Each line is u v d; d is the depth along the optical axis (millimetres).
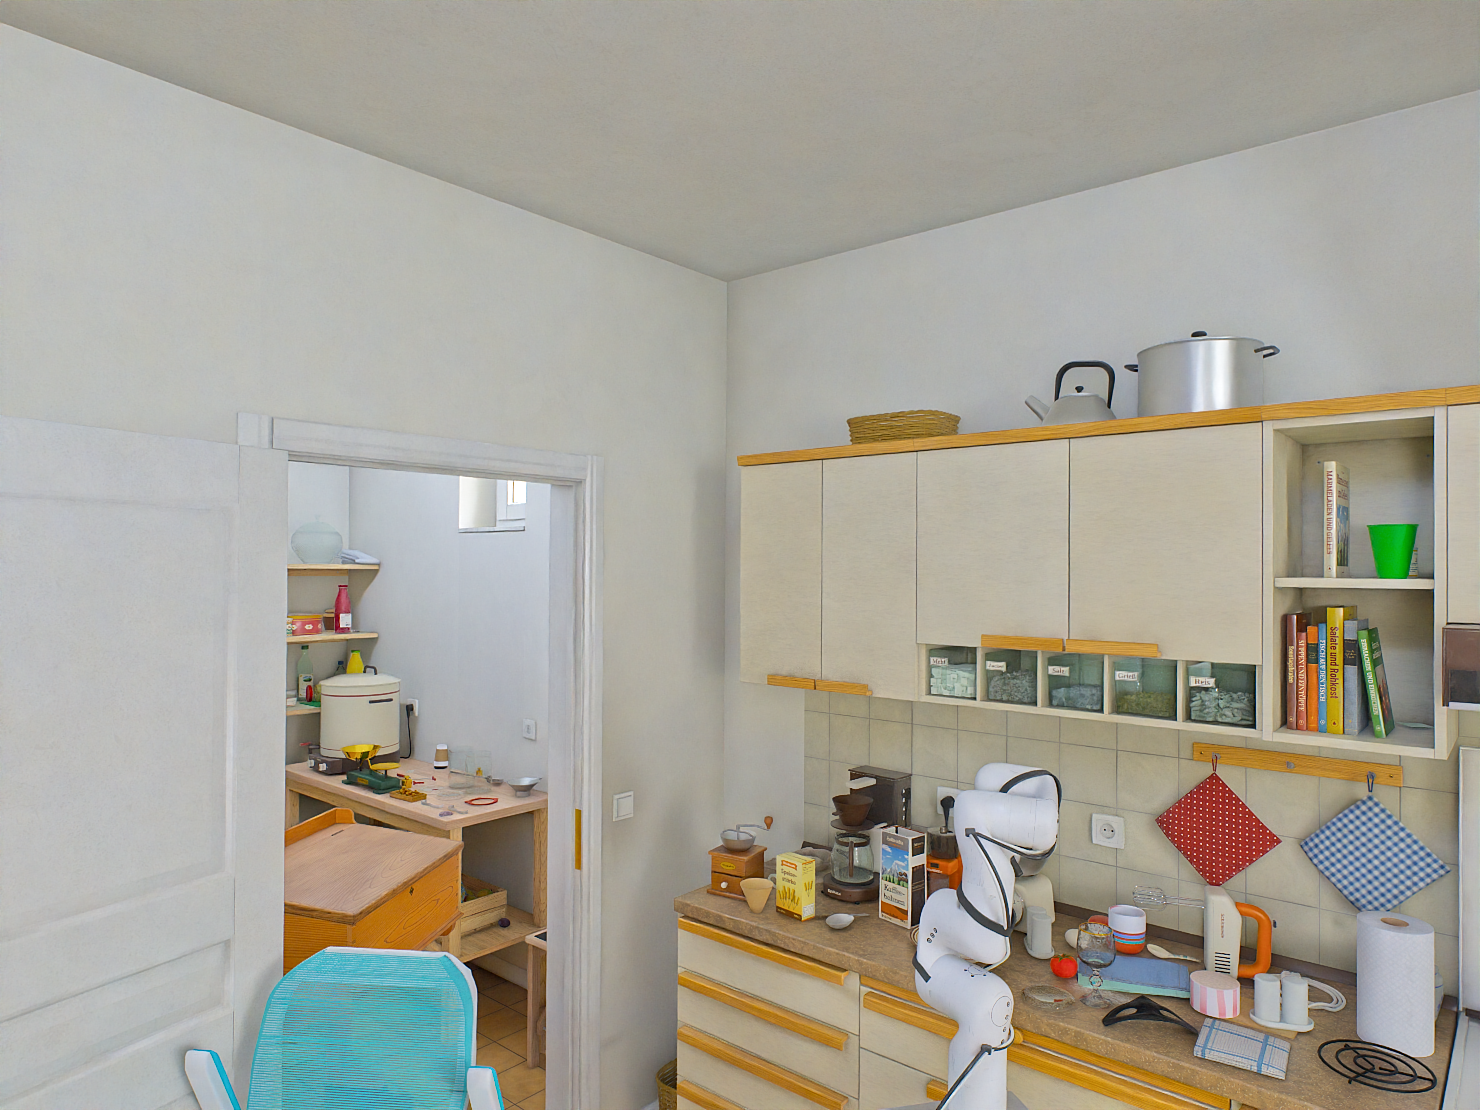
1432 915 1991
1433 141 2006
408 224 2375
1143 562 2064
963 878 1585
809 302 3073
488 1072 1730
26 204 1774
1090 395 2311
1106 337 2449
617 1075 2910
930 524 2405
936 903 1625
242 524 1980
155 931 1823
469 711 4299
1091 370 2473
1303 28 1739
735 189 2494
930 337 2783
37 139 1787
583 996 2791
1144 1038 1831
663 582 3065
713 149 2257
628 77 1927
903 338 2842
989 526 2300
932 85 1952
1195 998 1941
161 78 1942
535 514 3999
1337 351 2115
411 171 2381
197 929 1896
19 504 1630
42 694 1656
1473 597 1693
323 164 2208
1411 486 2009
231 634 1966
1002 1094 1537
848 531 2568
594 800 2819
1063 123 2115
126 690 1780
